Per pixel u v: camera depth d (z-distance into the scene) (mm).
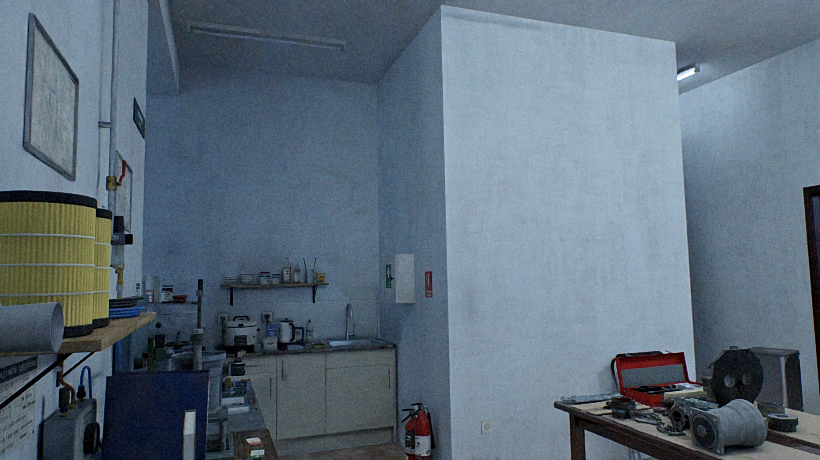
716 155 5670
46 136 1390
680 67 5320
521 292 4025
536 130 4191
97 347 898
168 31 3902
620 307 4305
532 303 4048
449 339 3806
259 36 4390
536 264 4088
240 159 5117
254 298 5045
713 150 5705
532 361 4006
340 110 5479
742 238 5378
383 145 5370
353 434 4746
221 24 4258
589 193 4302
